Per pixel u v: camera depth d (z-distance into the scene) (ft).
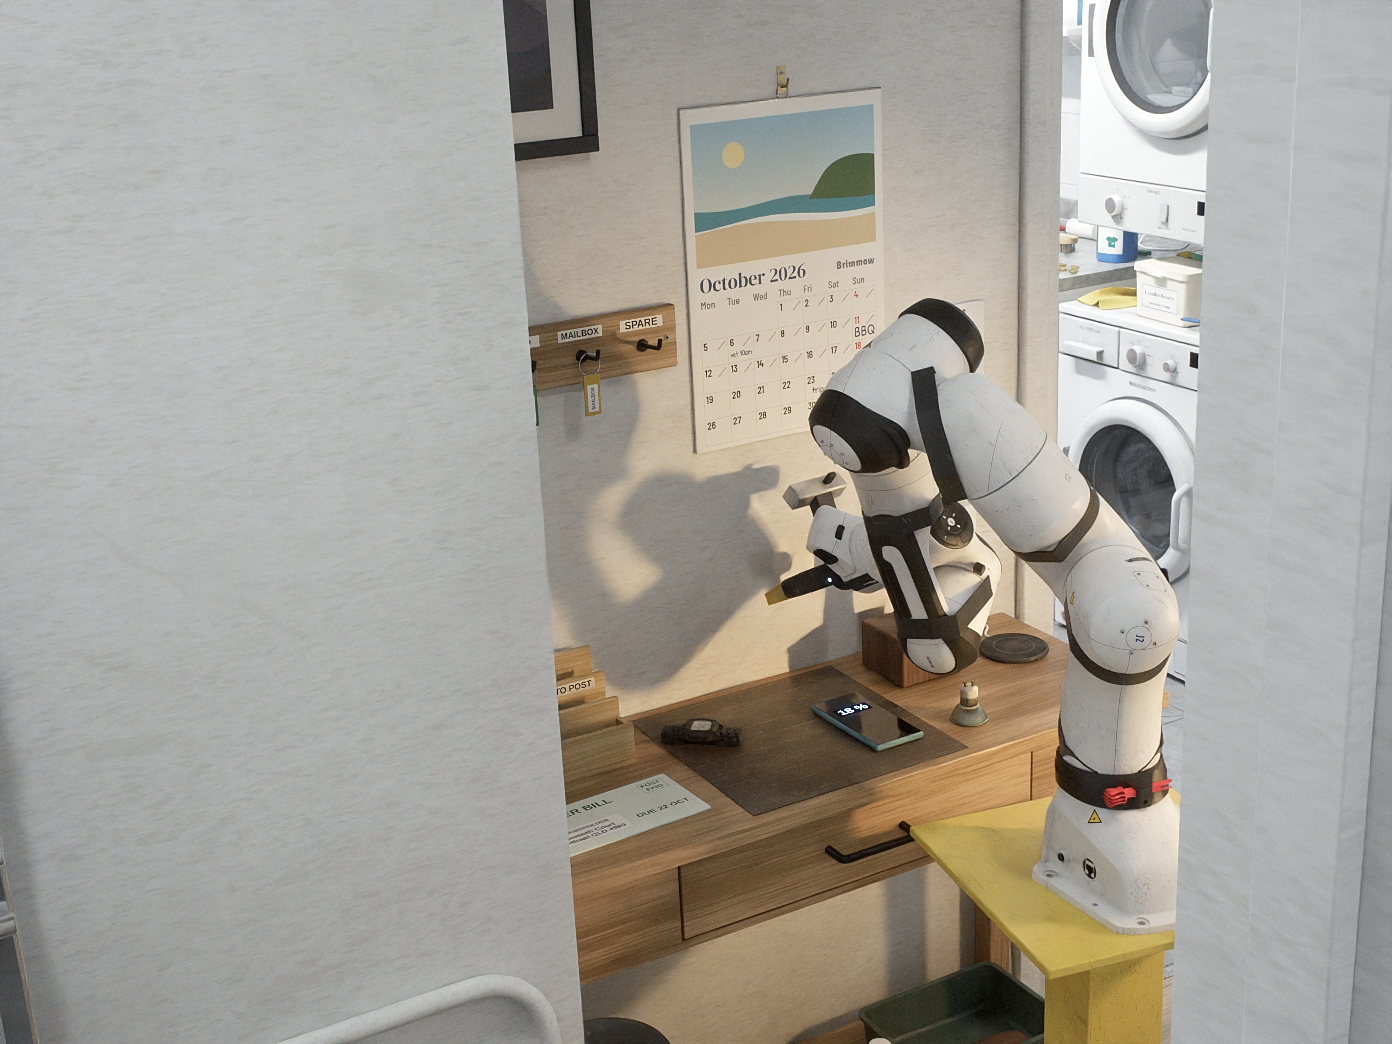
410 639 5.305
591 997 8.283
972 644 7.258
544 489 7.491
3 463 4.611
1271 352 1.661
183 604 4.939
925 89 7.911
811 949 8.870
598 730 7.540
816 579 7.716
